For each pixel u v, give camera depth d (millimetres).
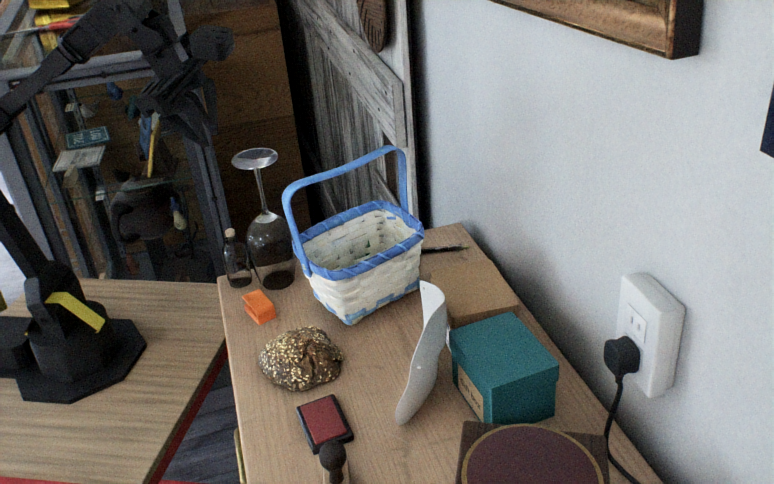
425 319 984
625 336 794
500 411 868
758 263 624
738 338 671
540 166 996
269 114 2489
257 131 2506
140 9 945
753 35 576
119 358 1256
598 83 808
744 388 679
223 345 1288
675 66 675
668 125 703
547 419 907
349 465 869
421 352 863
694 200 689
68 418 1156
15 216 1144
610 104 794
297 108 3159
